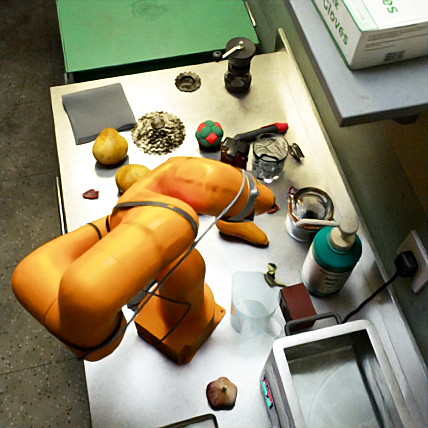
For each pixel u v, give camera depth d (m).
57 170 2.290
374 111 0.680
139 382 1.014
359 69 0.714
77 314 0.612
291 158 1.278
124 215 0.700
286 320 1.070
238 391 1.012
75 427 1.793
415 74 0.713
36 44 2.647
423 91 0.698
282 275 1.130
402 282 1.003
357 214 1.115
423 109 0.699
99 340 0.662
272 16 1.447
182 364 1.033
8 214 2.179
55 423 1.798
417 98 0.692
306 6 0.771
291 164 1.269
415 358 0.978
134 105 1.343
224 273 1.128
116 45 1.417
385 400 0.840
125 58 1.395
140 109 1.337
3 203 2.203
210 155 1.275
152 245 0.653
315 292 1.094
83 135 1.283
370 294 1.115
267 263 1.142
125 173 1.169
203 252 1.150
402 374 1.036
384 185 0.999
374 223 1.072
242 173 0.770
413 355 0.983
